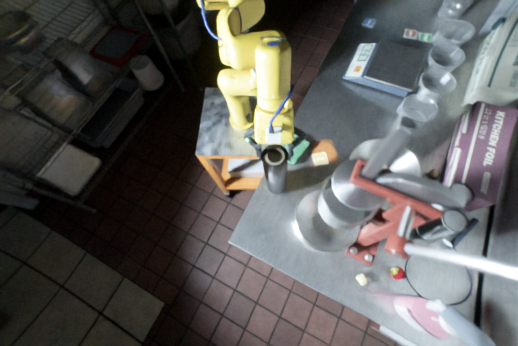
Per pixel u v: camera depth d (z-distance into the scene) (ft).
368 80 3.437
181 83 7.371
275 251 2.826
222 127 4.193
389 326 2.470
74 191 5.809
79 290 5.683
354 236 2.637
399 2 4.136
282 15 8.478
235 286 5.429
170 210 6.211
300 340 4.964
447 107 3.326
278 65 1.747
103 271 5.795
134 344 5.183
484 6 3.910
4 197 5.906
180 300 5.422
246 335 5.069
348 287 2.631
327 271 2.705
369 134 3.277
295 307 5.182
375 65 3.431
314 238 2.779
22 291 5.805
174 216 6.151
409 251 1.329
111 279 5.712
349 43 3.895
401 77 3.319
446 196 1.280
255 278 5.453
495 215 2.773
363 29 3.979
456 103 3.337
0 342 5.503
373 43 3.679
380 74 3.367
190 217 6.096
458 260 1.132
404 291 2.571
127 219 6.222
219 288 5.443
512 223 2.586
